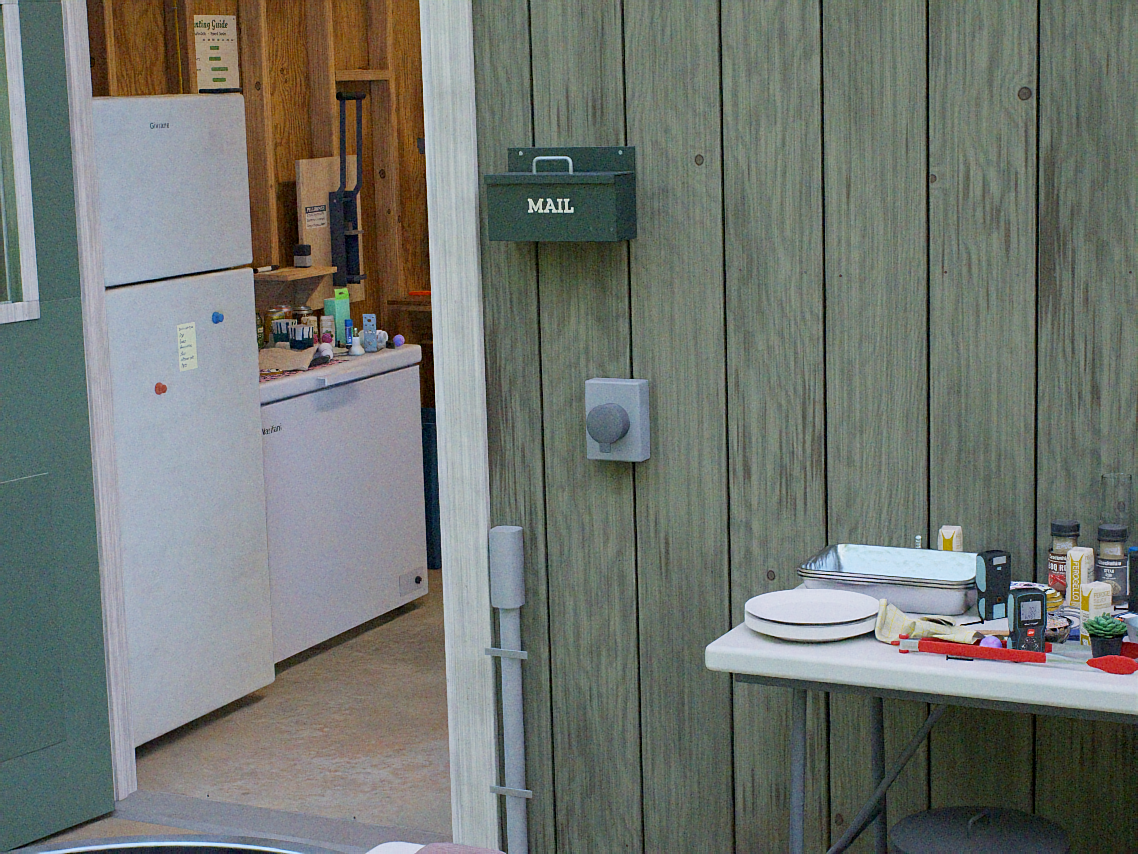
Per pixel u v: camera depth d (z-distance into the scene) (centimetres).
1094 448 384.1
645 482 425.1
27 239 462.9
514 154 426.1
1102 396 382.0
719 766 427.9
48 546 474.2
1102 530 368.3
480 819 452.8
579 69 417.3
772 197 403.7
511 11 421.8
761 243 406.2
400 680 601.5
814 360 405.2
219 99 552.8
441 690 590.5
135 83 660.0
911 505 401.2
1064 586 373.2
